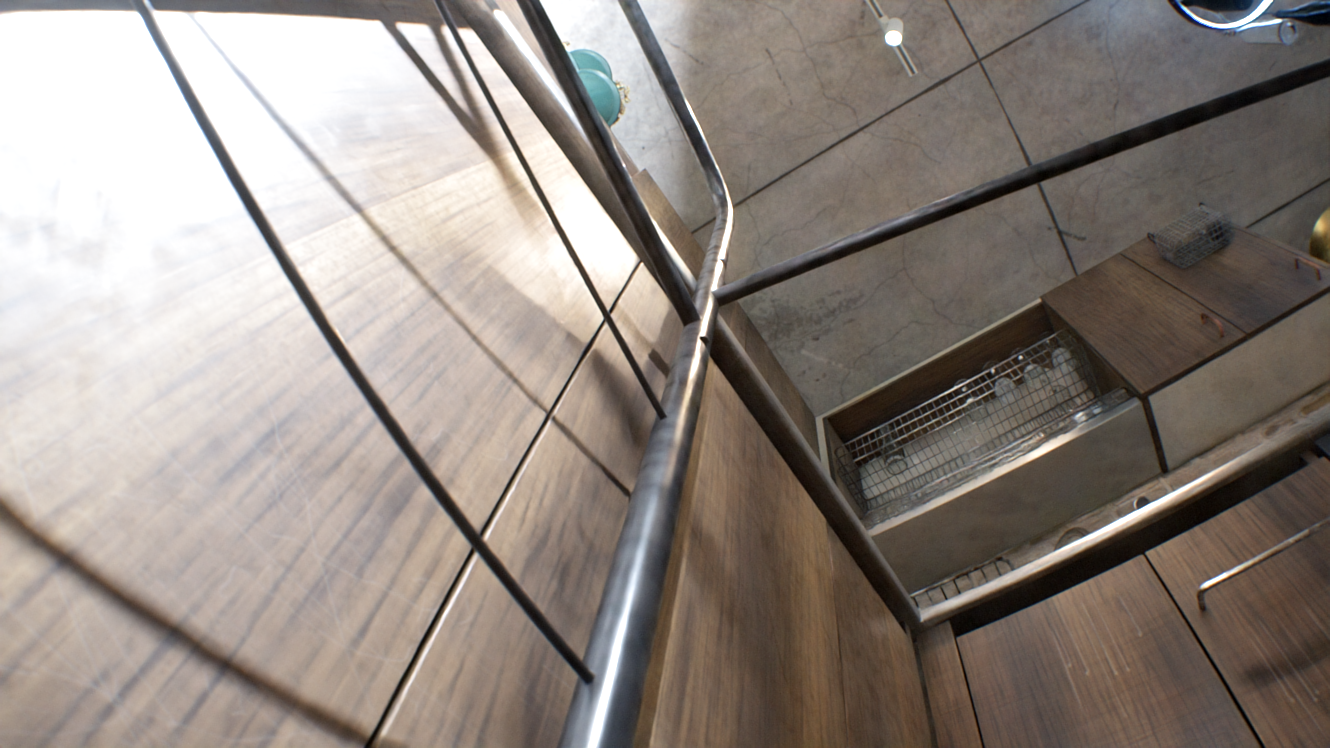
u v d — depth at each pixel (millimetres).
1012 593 907
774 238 2629
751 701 425
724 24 2256
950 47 2198
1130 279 1795
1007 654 825
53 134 173
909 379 2236
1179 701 612
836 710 544
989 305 2656
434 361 321
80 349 160
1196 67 2073
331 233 292
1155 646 687
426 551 257
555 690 278
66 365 154
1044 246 2507
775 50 2283
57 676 118
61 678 119
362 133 351
